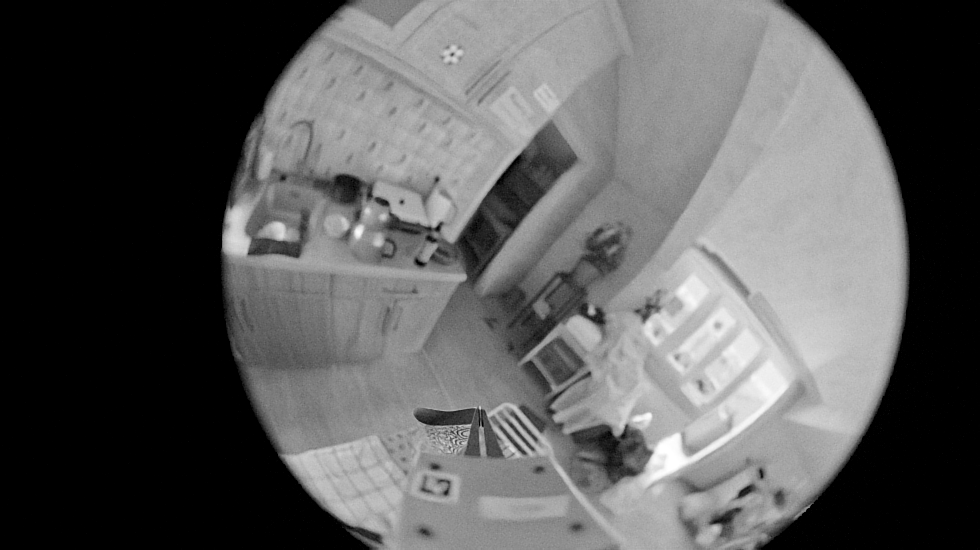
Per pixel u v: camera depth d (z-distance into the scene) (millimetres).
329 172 481
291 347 287
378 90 424
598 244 1973
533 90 730
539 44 533
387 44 199
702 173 1344
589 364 1684
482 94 609
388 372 935
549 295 2472
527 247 2358
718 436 2214
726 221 1294
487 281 2348
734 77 557
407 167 844
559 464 1212
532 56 576
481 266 2661
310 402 311
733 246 1373
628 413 1517
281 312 228
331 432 315
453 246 1000
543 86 736
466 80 518
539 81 704
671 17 472
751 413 2065
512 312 2676
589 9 433
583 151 1725
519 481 64
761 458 1112
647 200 2249
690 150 1284
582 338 1706
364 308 615
